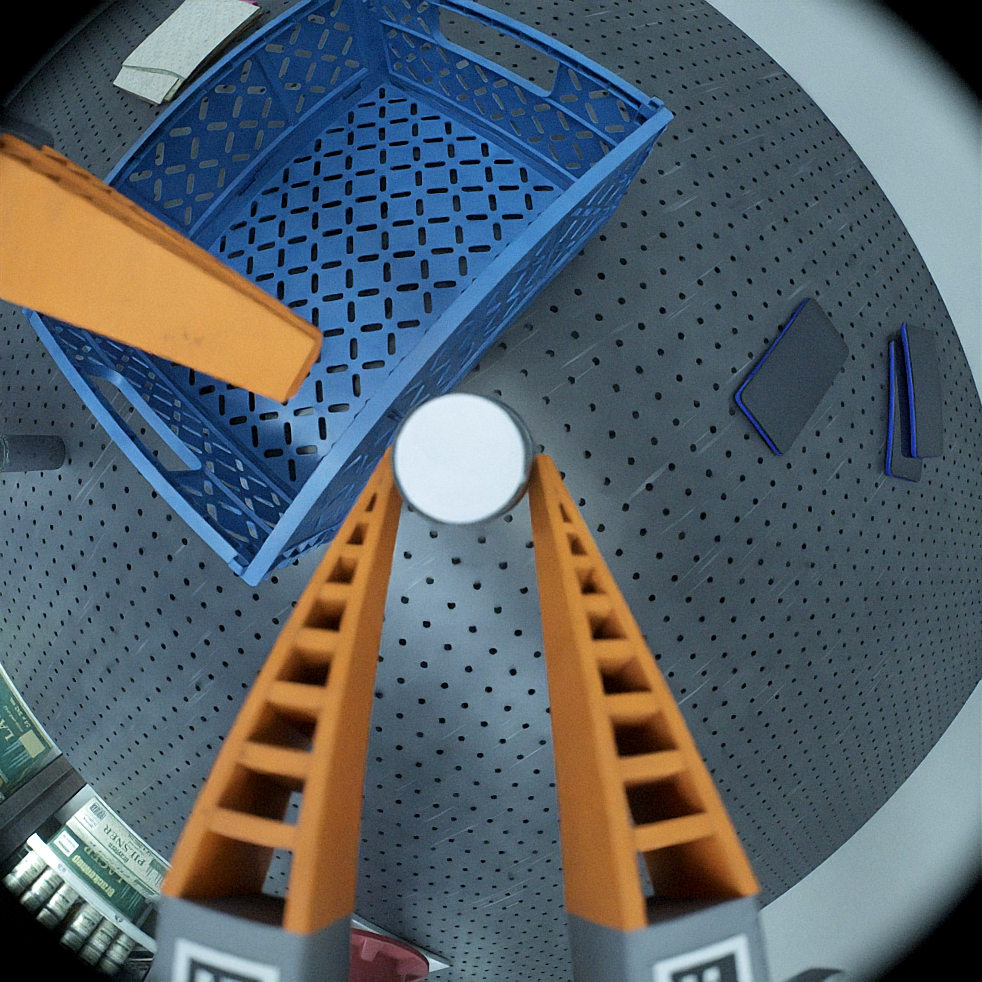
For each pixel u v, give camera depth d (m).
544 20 0.260
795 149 0.285
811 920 0.304
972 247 0.229
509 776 0.317
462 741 0.311
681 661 0.317
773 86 0.277
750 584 0.316
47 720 0.287
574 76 0.269
